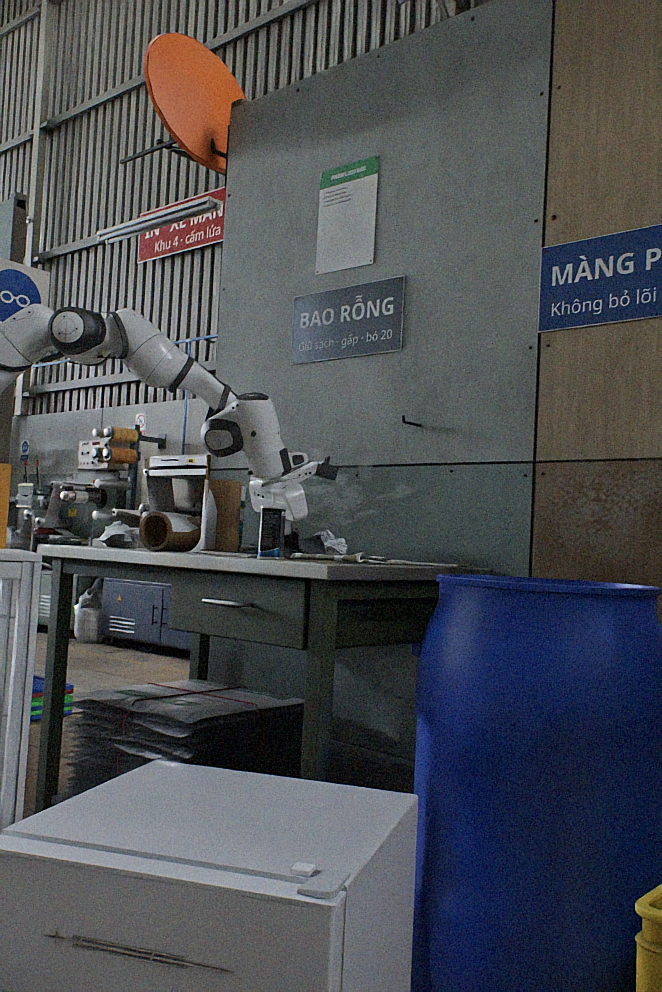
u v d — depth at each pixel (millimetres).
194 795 1293
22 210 3772
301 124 2667
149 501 6615
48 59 9143
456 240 2269
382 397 2385
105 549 2145
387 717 2293
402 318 2358
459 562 2188
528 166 2150
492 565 2127
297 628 1748
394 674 2289
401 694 2270
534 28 2170
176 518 2121
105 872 1013
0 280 3694
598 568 1955
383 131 2456
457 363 2237
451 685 1558
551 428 2055
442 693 1575
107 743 2230
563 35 2117
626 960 1457
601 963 1443
